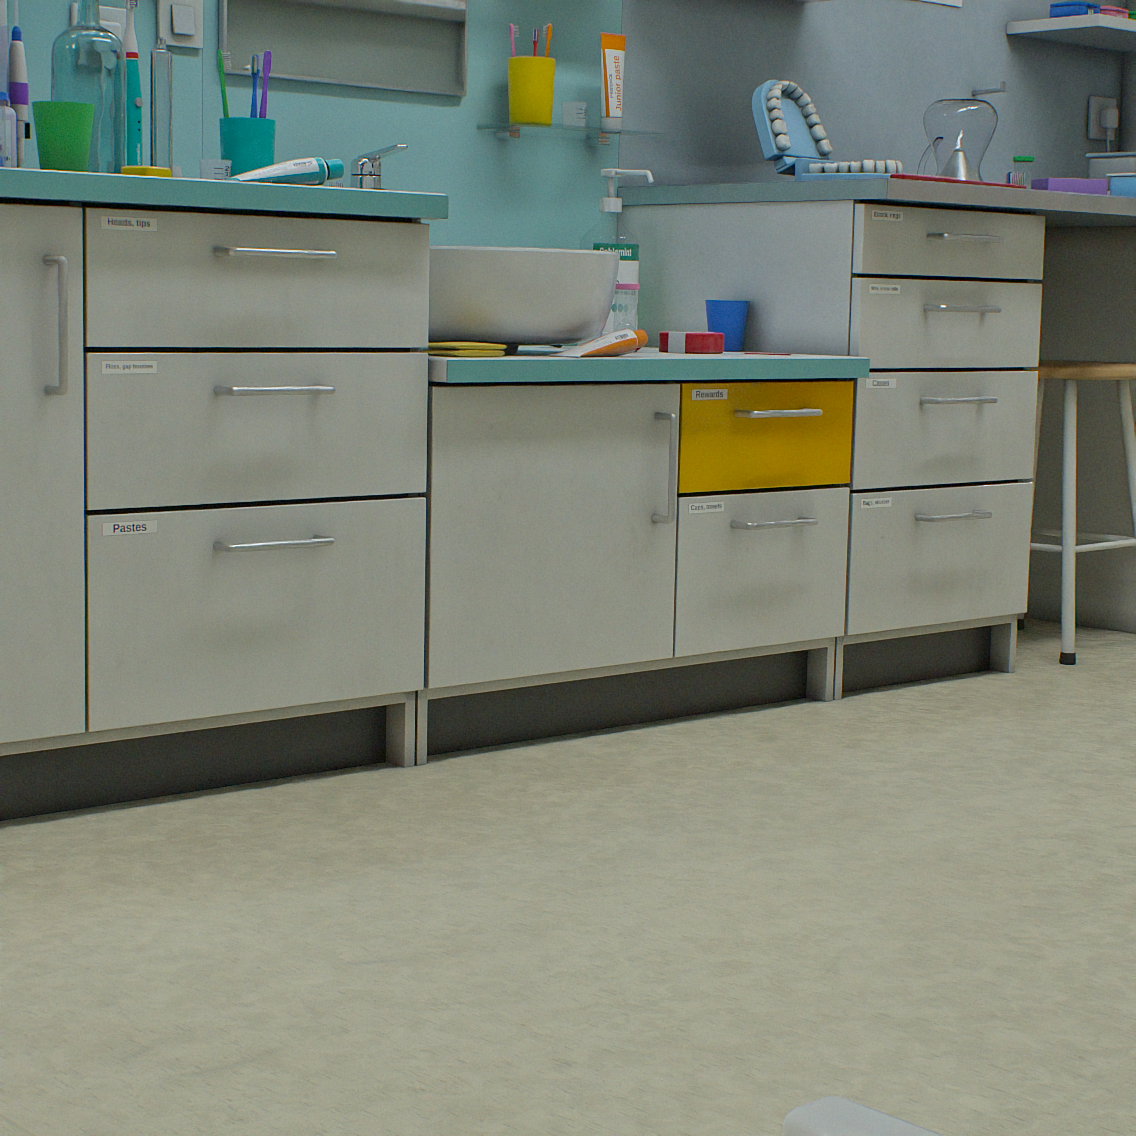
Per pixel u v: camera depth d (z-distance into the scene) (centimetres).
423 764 283.7
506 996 190.4
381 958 200.5
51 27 293.6
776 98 363.3
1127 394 388.8
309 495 264.9
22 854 234.5
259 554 261.1
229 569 258.5
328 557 267.8
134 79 281.4
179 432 252.1
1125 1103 167.9
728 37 376.8
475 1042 178.5
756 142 384.0
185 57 307.5
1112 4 447.7
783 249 337.5
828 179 354.8
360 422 268.8
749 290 343.4
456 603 281.8
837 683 335.8
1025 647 392.3
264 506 260.9
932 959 203.8
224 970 196.0
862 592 334.3
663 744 299.8
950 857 241.7
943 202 330.6
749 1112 164.4
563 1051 176.8
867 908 220.6
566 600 294.4
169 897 219.2
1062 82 439.5
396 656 276.3
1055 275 419.9
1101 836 252.8
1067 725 319.7
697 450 307.7
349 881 226.6
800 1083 170.7
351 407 267.7
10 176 232.0
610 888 226.0
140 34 302.5
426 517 278.4
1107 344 412.3
